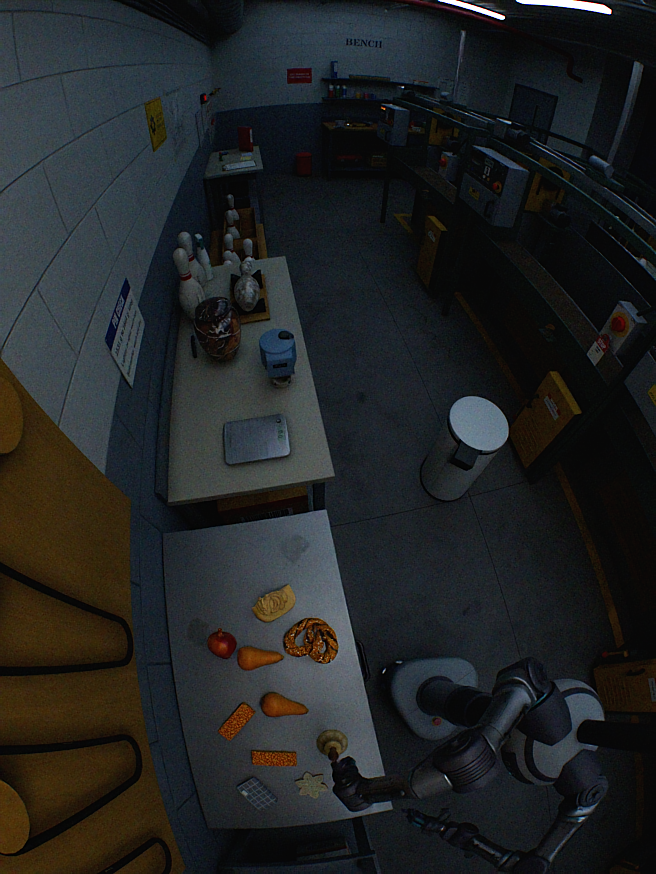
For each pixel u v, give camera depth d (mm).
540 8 1286
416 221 3865
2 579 325
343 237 3595
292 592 933
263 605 887
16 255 418
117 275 897
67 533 522
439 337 2754
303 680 828
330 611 933
